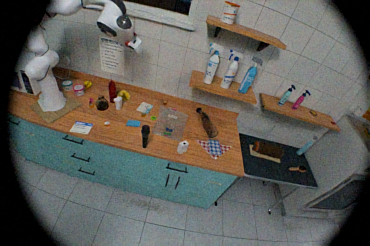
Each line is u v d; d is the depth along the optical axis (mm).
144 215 1525
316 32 971
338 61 1067
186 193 1434
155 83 1382
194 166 1069
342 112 1348
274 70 1193
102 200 1518
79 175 1481
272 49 1094
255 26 1011
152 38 1136
